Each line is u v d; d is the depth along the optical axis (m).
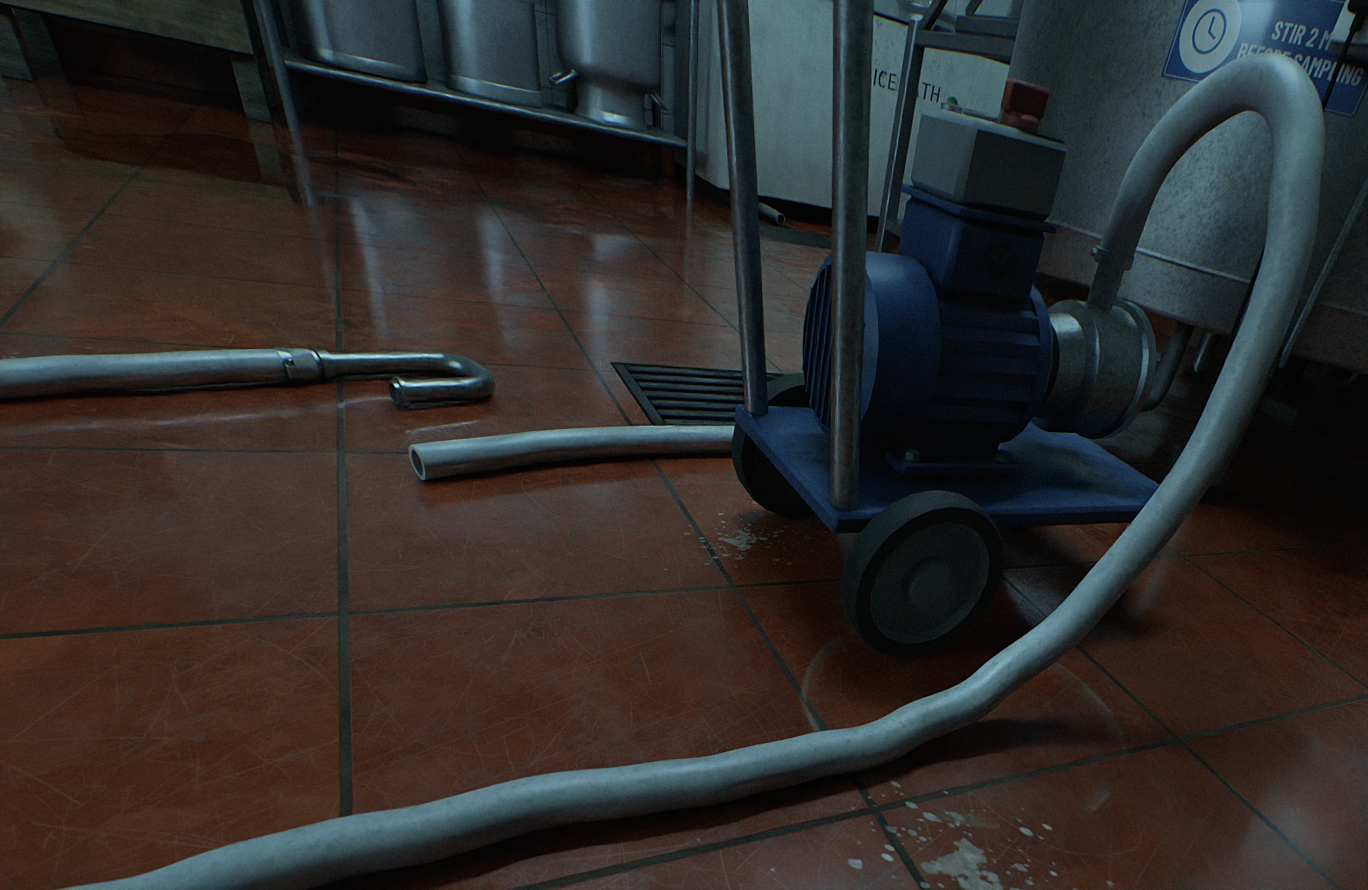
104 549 0.625
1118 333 0.757
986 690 0.636
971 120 0.578
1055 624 0.652
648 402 1.129
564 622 0.675
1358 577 1.166
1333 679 0.890
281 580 0.641
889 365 0.632
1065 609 0.655
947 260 0.631
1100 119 1.112
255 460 0.779
